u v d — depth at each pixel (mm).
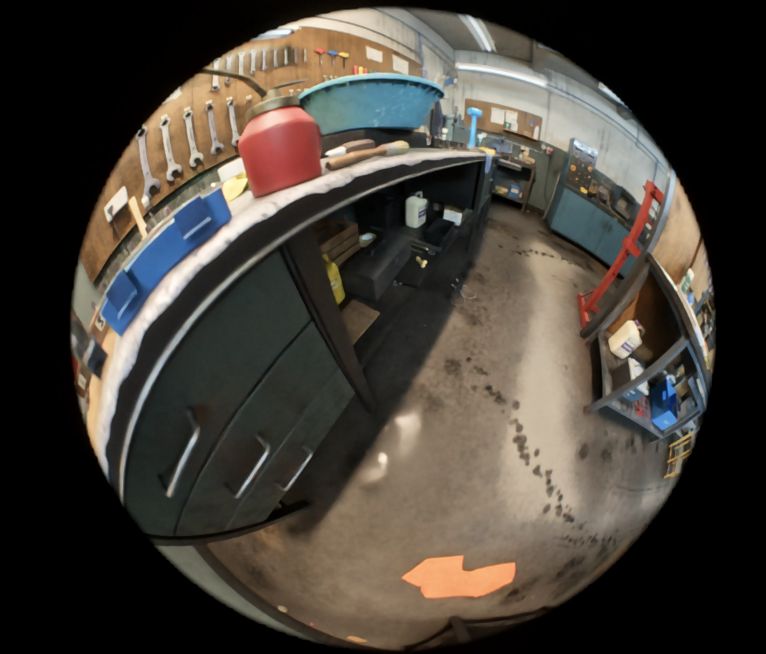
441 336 1106
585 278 1511
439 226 1499
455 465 710
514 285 1368
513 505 547
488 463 697
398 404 890
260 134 79
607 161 878
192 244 80
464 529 516
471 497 610
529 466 651
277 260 169
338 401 446
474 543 459
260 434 222
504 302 1258
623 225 1098
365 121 245
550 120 1075
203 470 126
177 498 69
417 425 829
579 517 361
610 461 498
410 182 1387
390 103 208
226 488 157
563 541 296
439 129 1705
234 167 446
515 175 2310
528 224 2194
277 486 308
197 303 89
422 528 540
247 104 292
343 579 343
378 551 468
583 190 1349
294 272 199
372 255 968
